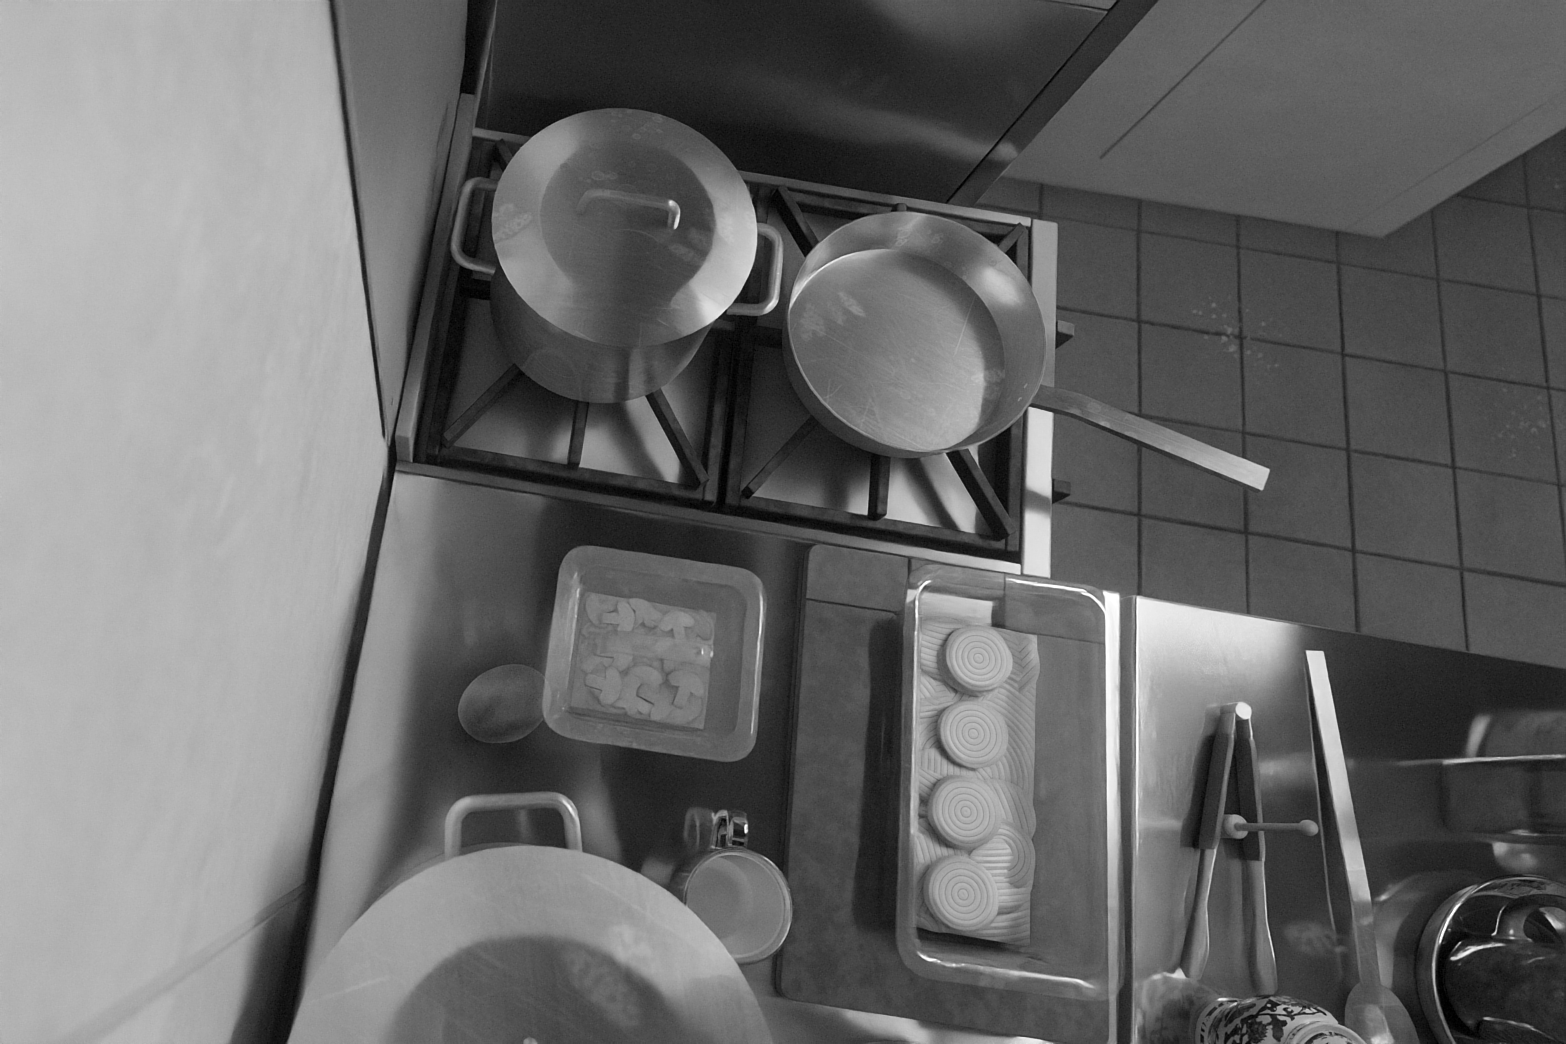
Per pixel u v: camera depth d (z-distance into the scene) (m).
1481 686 0.984
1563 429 2.031
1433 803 0.955
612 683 0.903
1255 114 1.871
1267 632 0.992
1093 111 1.930
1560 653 1.917
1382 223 2.087
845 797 0.932
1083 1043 0.885
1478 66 1.693
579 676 0.919
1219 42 1.734
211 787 0.474
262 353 0.430
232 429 0.401
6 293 0.205
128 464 0.292
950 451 0.979
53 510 0.246
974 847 0.878
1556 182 2.172
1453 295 2.101
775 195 1.118
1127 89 1.865
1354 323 2.079
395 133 0.665
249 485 0.447
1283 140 1.919
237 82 0.333
